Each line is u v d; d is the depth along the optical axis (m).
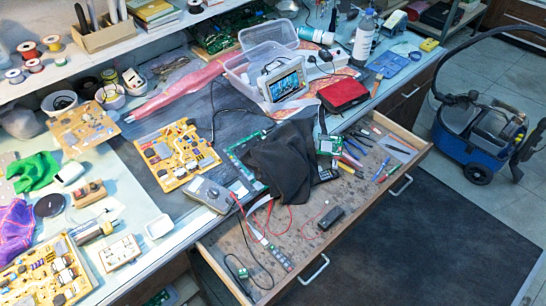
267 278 1.085
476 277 1.799
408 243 1.927
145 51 1.689
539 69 3.010
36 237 1.095
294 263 1.118
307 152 1.309
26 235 1.072
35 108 1.477
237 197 1.159
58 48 1.320
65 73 1.235
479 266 1.838
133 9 1.401
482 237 1.949
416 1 3.188
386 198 2.123
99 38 1.287
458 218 2.029
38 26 1.316
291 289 1.760
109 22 1.396
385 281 1.786
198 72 1.581
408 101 1.849
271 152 1.257
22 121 1.296
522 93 2.793
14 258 1.050
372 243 1.926
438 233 1.967
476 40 1.856
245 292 1.047
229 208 1.132
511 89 2.827
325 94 1.467
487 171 2.072
